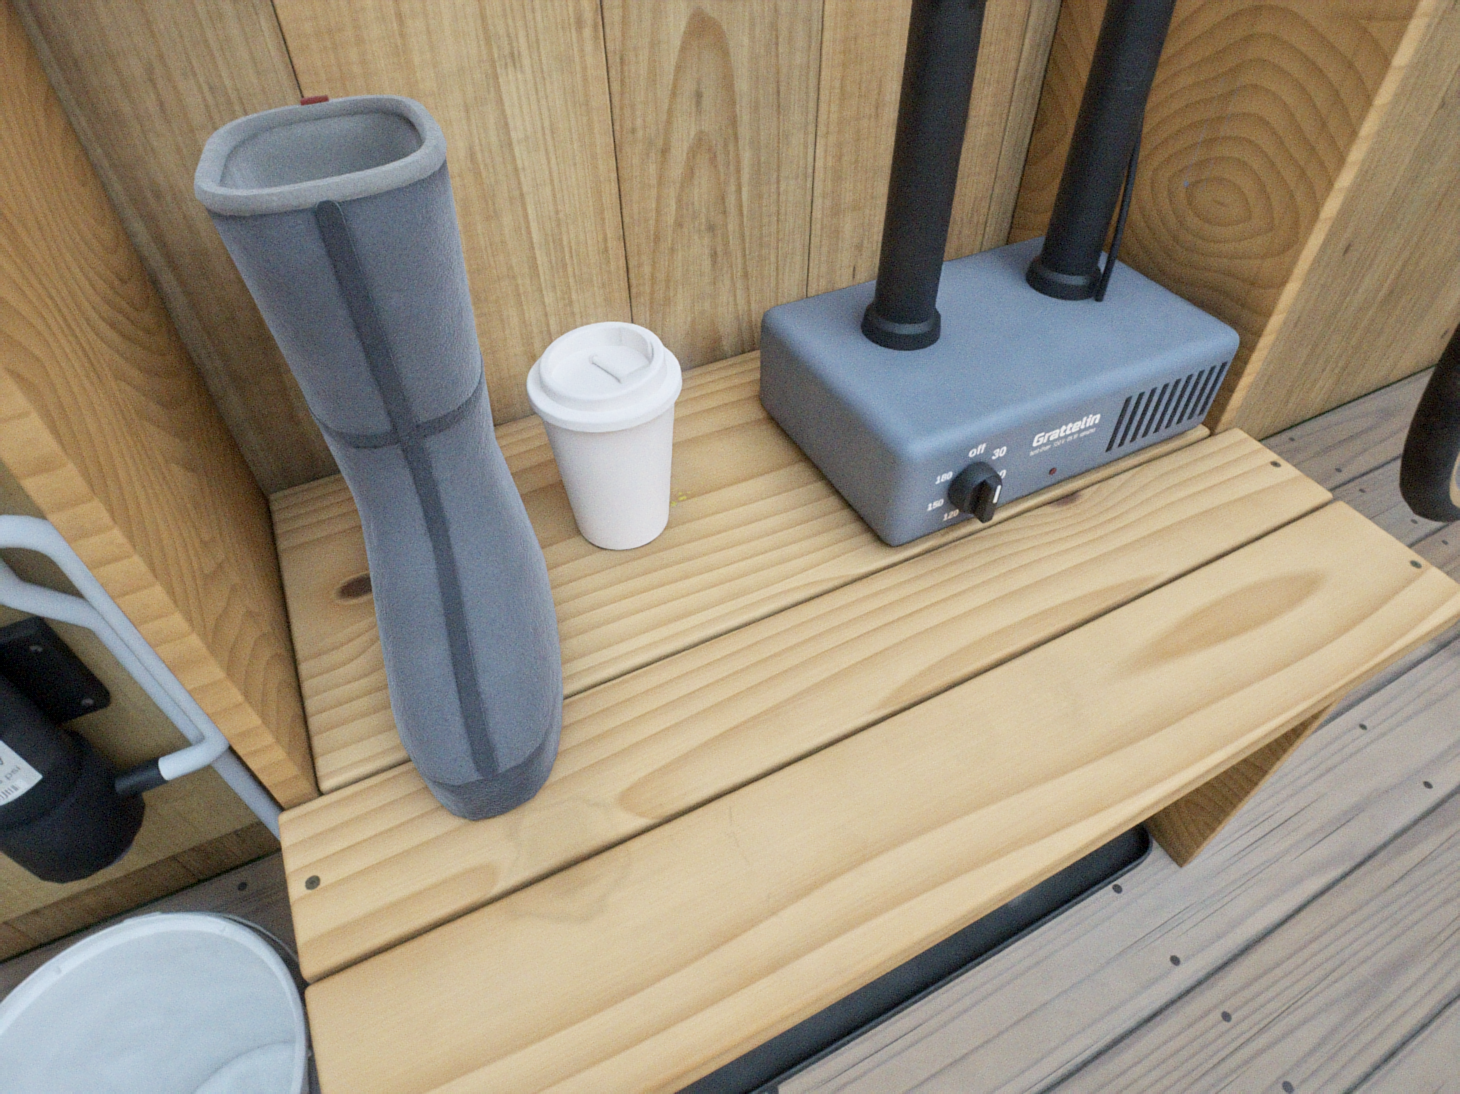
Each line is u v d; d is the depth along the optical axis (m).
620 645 0.510
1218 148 0.573
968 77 0.450
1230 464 0.626
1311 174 0.522
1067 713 0.475
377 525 0.430
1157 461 0.628
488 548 0.438
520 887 0.414
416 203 0.332
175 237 0.477
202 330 0.517
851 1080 0.733
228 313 0.518
